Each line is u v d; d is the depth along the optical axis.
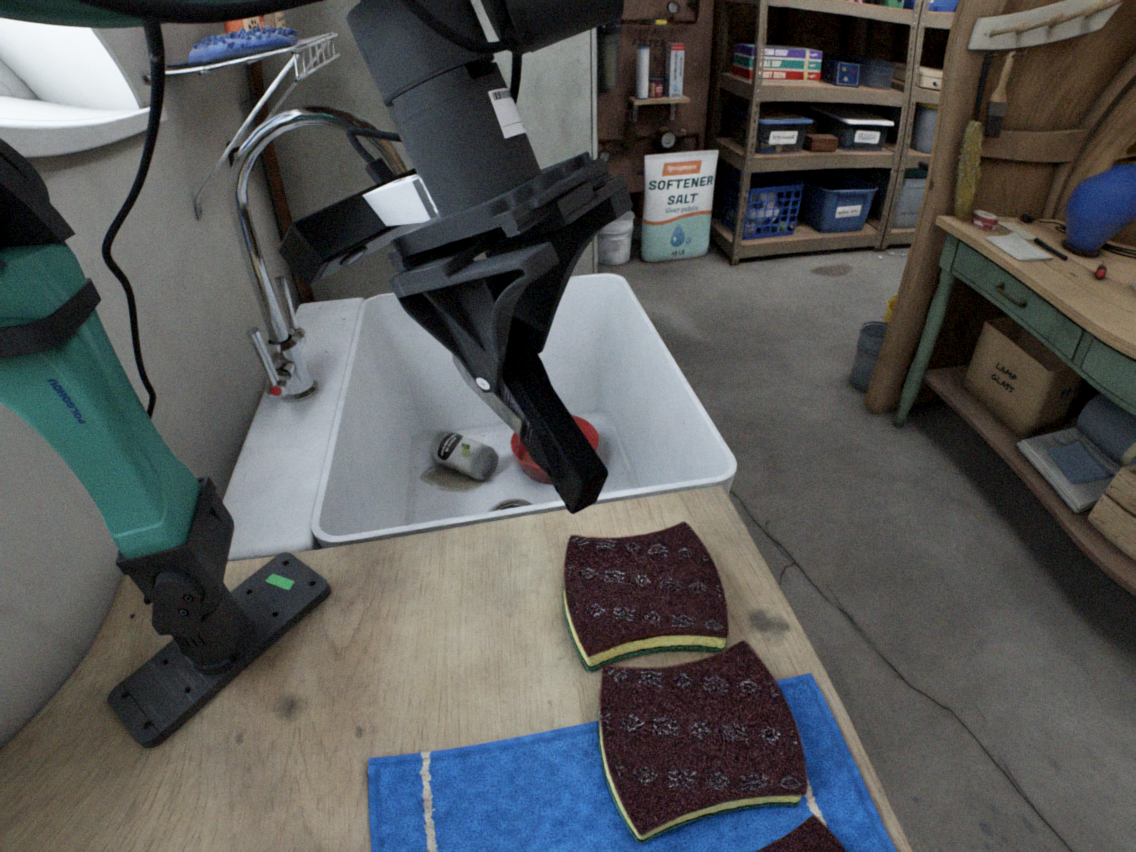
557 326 1.140
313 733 0.416
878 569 1.626
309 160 1.149
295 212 1.202
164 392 0.689
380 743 0.413
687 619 0.464
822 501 1.838
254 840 0.347
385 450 0.966
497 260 0.270
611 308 1.135
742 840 0.351
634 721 0.398
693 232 3.302
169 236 0.722
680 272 3.238
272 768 0.389
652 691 0.415
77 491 0.478
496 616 0.498
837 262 3.302
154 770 0.381
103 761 0.389
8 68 0.610
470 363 0.345
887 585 1.582
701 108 3.209
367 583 0.528
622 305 1.091
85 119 0.550
